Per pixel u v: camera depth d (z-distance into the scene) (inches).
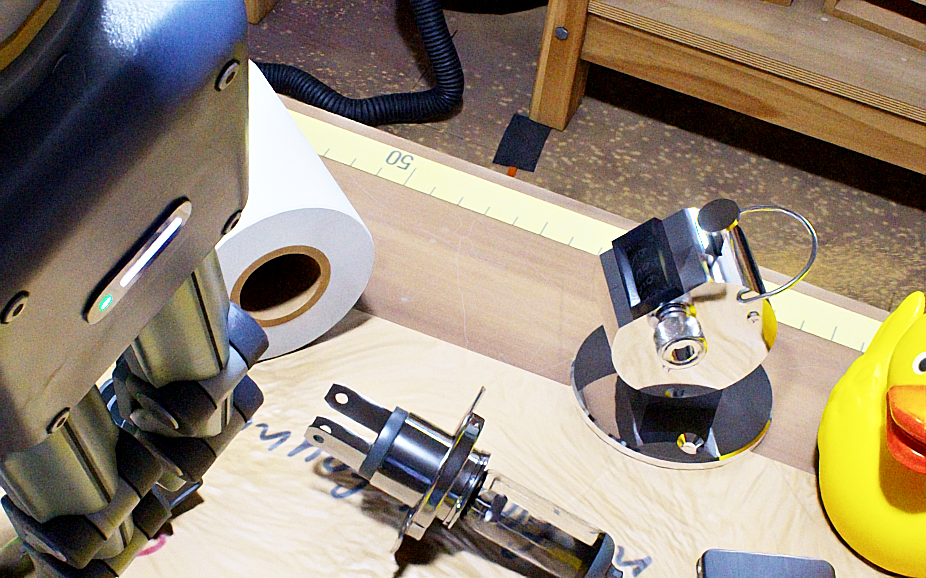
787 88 71.52
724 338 18.81
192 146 7.61
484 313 20.88
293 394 19.60
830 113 71.45
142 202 7.50
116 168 7.03
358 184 22.33
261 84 20.26
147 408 11.14
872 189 76.76
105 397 17.41
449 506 17.54
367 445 18.26
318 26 81.23
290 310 19.55
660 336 18.25
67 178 6.87
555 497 18.91
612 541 17.82
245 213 18.30
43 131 6.85
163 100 7.10
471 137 76.51
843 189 76.56
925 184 77.41
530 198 22.46
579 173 75.49
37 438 8.43
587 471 19.23
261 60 78.93
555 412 19.81
